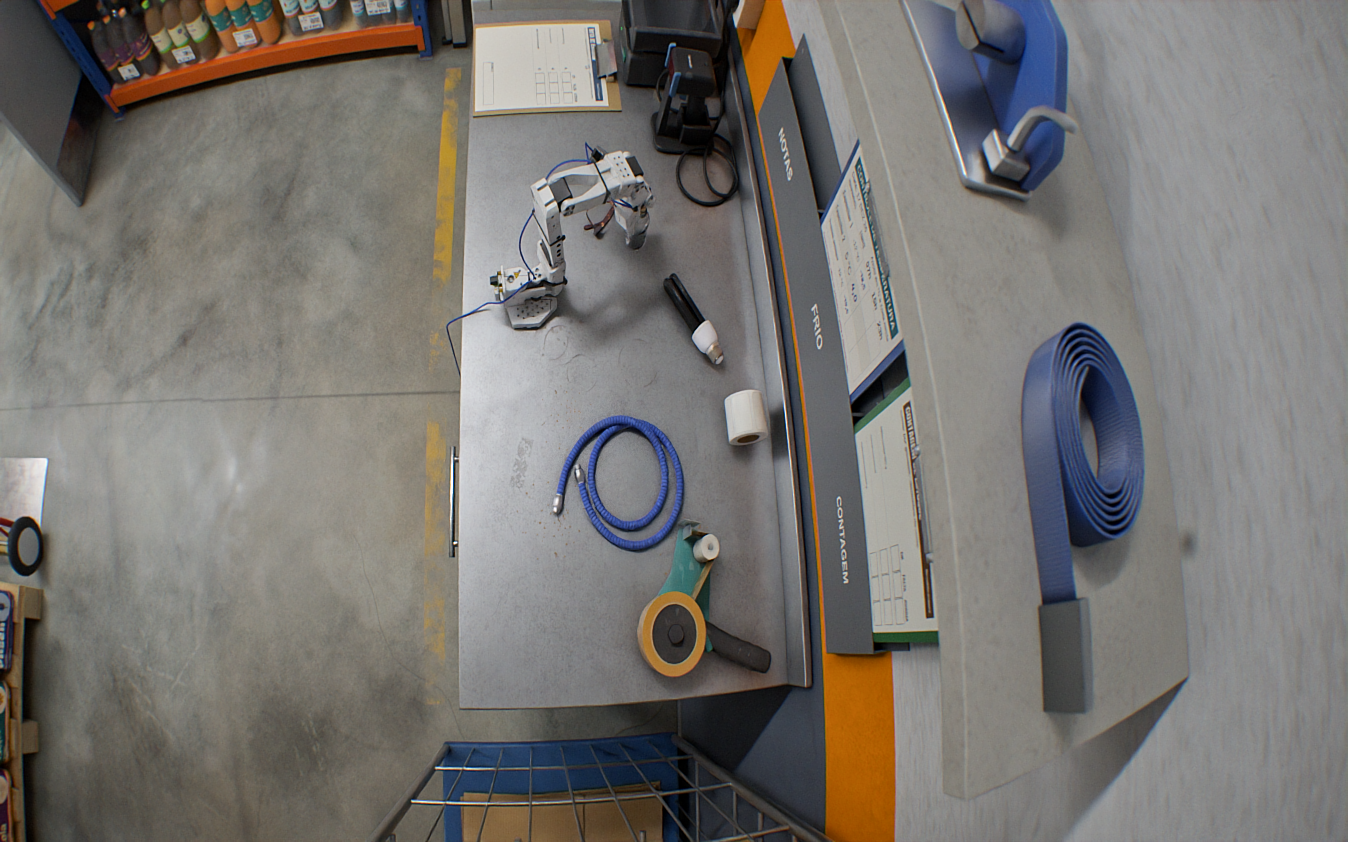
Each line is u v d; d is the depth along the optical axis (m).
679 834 1.628
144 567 1.766
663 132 1.113
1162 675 0.211
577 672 0.897
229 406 1.914
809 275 0.809
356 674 1.723
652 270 1.062
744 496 0.968
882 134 0.284
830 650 0.742
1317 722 0.097
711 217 1.094
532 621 0.914
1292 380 0.137
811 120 0.802
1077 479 0.214
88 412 1.892
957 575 0.228
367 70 2.272
